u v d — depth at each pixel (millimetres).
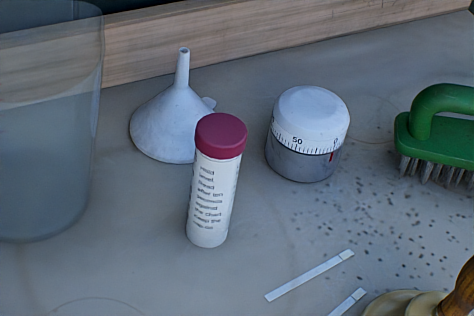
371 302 570
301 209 658
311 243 633
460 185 696
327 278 610
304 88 672
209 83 762
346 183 684
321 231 643
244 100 749
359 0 812
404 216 664
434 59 825
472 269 442
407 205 673
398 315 529
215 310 579
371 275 616
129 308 573
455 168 707
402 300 553
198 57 767
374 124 743
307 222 648
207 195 580
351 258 626
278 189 671
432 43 845
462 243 648
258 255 619
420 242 645
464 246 646
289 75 783
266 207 656
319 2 789
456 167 694
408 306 519
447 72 811
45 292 576
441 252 639
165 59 750
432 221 663
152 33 723
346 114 659
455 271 627
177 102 673
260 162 692
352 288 605
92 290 581
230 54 783
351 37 838
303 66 795
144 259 606
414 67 812
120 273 594
